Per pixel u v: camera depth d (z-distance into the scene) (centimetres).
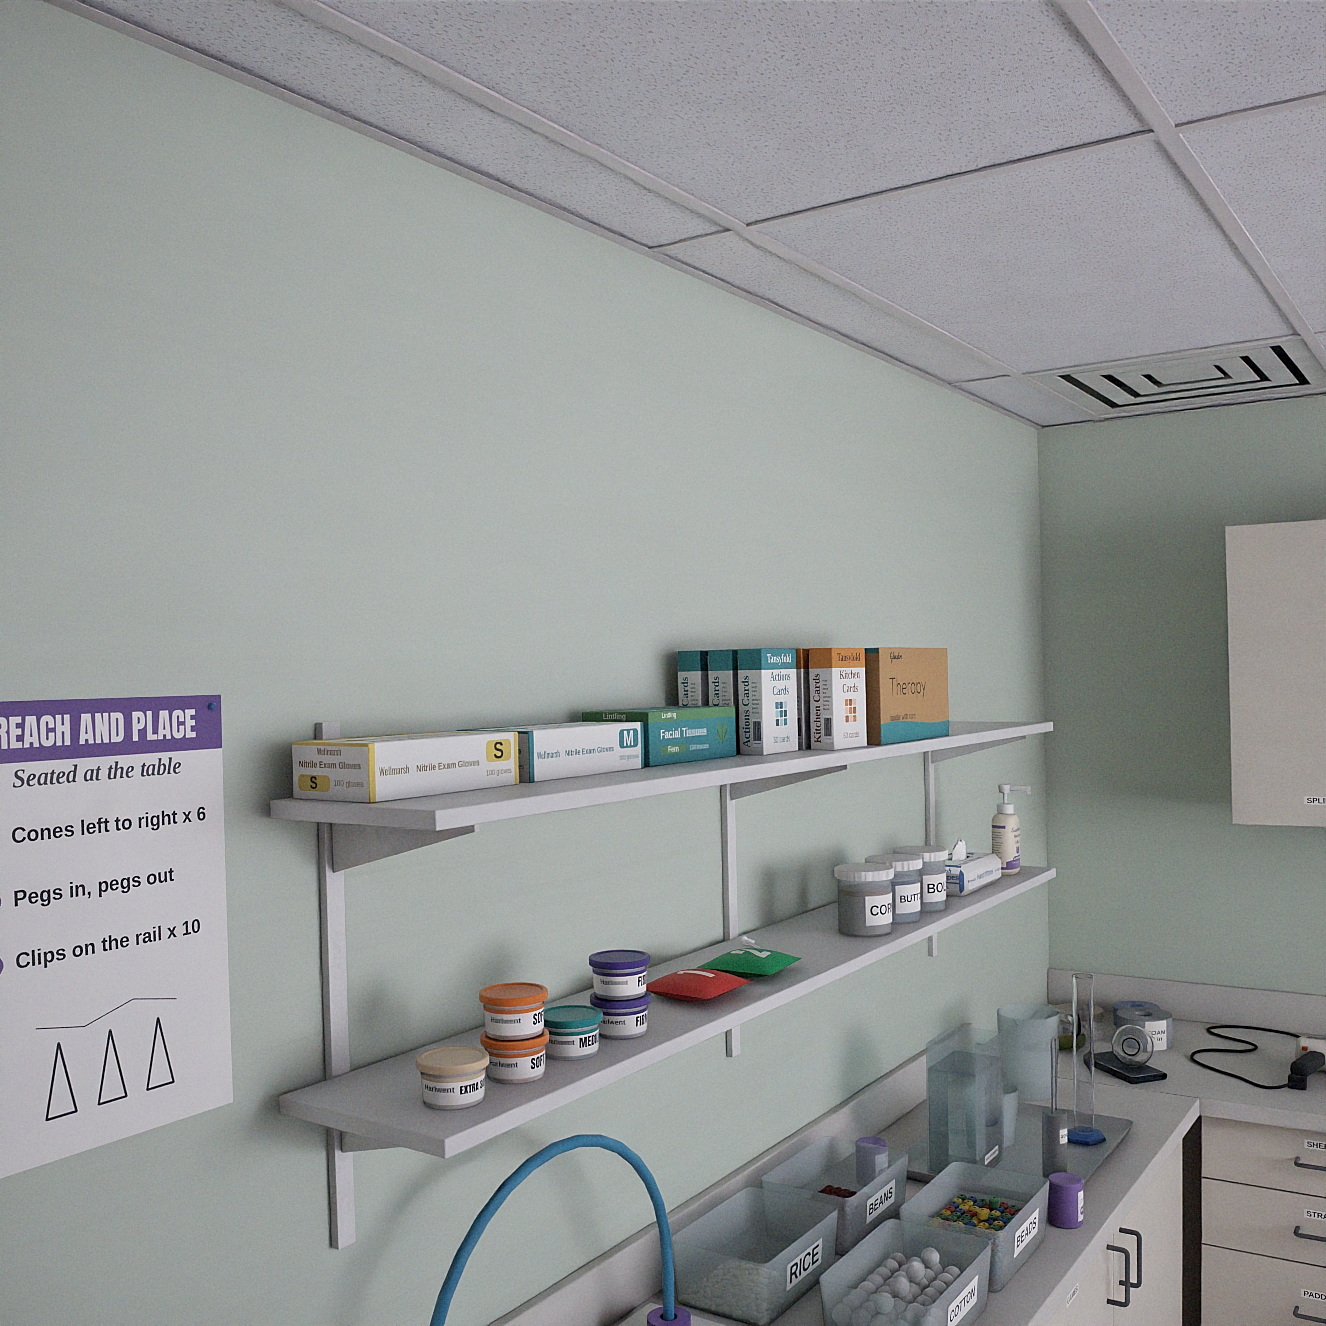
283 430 142.5
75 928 120.5
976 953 312.3
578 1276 179.7
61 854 119.5
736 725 197.0
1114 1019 333.1
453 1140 125.2
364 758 132.7
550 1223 177.6
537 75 140.2
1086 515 351.1
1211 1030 325.5
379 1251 151.3
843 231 193.7
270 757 140.2
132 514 126.7
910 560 283.7
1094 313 241.6
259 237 140.0
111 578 124.7
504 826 171.6
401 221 157.9
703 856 211.8
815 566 246.5
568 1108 181.4
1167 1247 264.6
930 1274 187.0
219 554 135.2
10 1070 114.7
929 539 292.9
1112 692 347.7
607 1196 188.5
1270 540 294.4
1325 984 318.2
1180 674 337.6
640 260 200.3
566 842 182.4
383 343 155.2
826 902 247.6
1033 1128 259.9
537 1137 175.7
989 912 320.1
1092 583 350.4
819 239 197.2
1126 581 345.2
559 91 144.3
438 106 147.2
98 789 122.9
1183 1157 290.2
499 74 139.7
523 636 175.6
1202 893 334.9
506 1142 170.5
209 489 134.3
